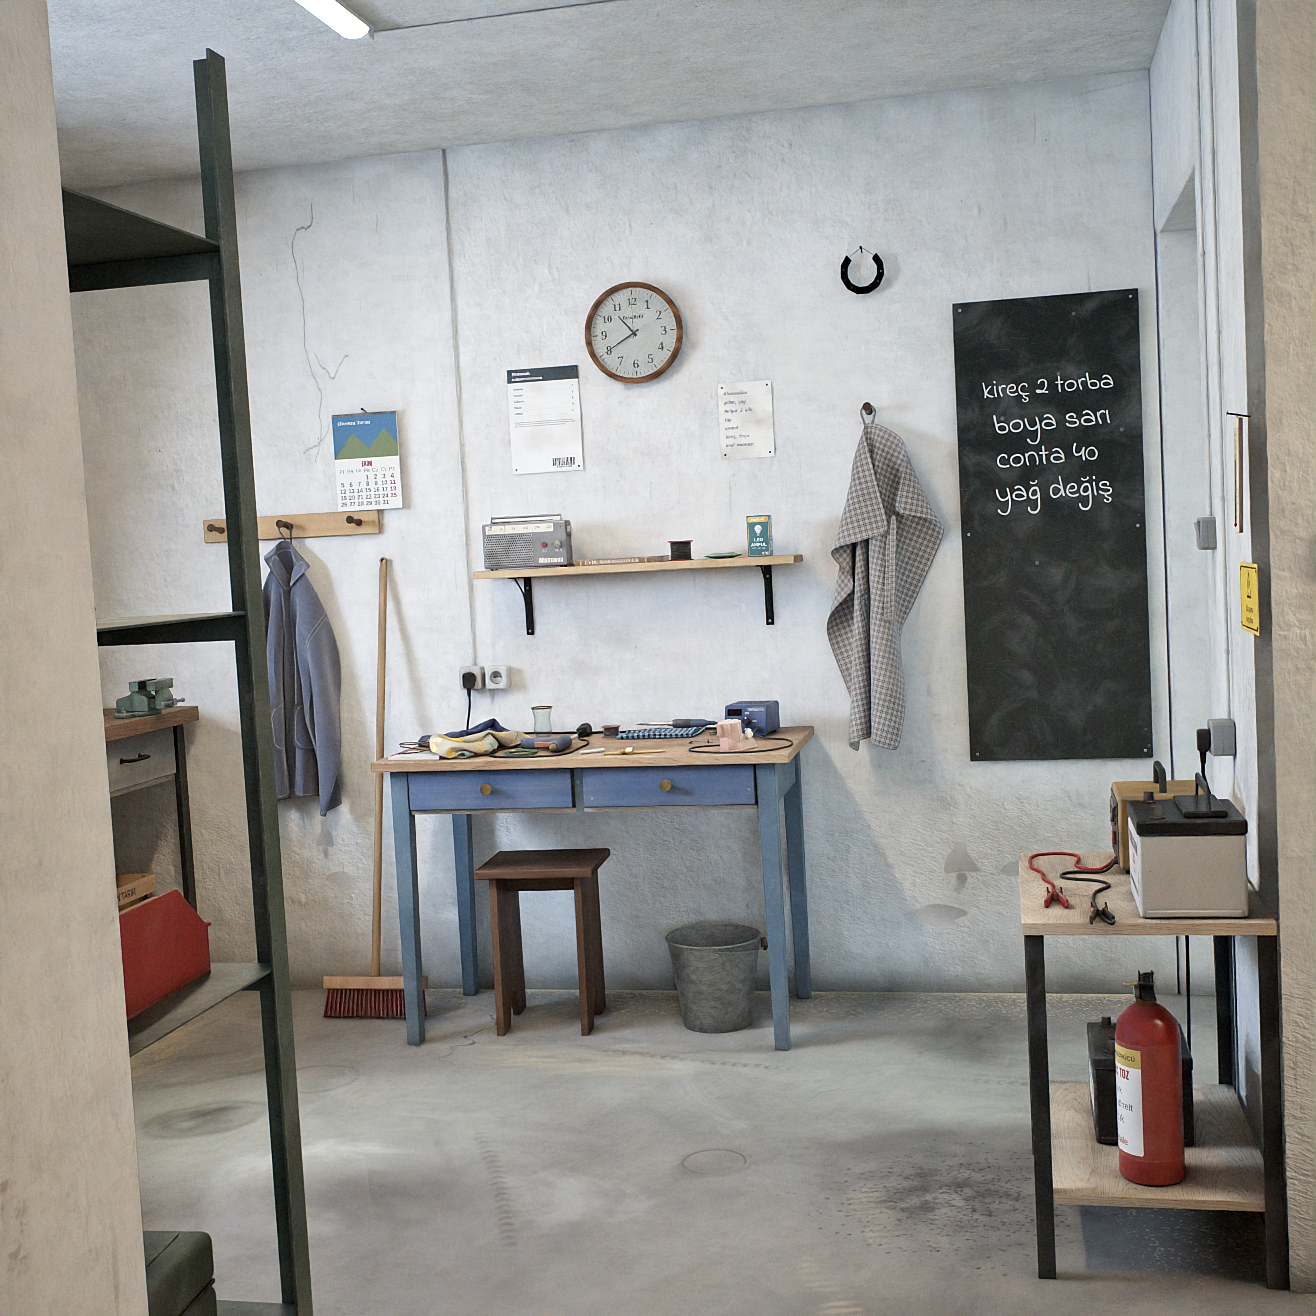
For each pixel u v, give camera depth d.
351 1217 3.131
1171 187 3.741
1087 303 4.197
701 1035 4.169
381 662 4.624
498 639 4.634
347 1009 4.489
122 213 1.427
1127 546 4.224
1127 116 4.155
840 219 4.331
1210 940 4.271
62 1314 1.149
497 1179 3.282
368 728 4.742
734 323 4.415
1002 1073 3.755
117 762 4.423
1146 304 4.182
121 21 3.365
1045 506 4.260
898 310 4.318
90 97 3.888
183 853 4.809
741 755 3.942
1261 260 2.694
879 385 4.344
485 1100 3.761
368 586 4.707
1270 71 2.488
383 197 4.602
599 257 4.481
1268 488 2.536
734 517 4.457
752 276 4.394
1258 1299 2.610
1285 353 2.515
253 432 4.746
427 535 4.656
